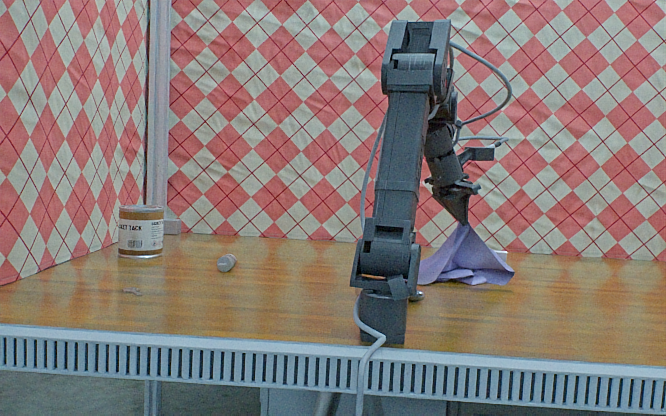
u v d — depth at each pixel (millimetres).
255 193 1560
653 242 1524
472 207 1538
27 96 967
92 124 1206
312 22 1511
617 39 1486
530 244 1543
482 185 1532
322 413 1664
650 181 1511
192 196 1569
